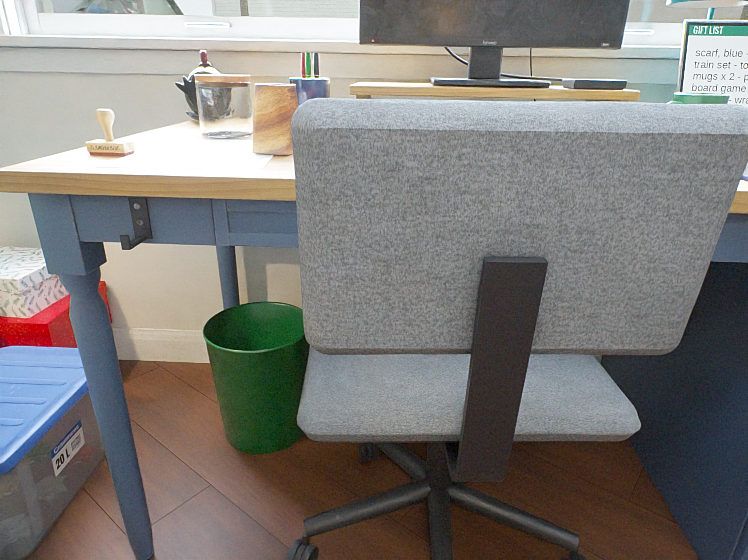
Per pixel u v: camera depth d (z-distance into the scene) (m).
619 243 0.495
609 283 0.517
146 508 0.930
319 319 0.531
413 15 1.029
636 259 0.504
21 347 1.186
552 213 0.478
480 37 1.039
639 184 0.466
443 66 1.231
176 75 1.279
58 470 1.022
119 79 1.289
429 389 0.710
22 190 0.648
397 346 0.549
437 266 0.503
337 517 0.932
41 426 0.935
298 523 1.043
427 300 0.522
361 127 0.436
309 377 0.751
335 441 0.682
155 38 1.216
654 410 1.168
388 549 0.991
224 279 1.381
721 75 1.034
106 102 1.312
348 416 0.669
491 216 0.478
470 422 0.581
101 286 1.473
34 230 1.461
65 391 1.031
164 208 0.674
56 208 0.678
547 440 0.691
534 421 0.675
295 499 1.101
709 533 0.953
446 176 0.458
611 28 1.022
